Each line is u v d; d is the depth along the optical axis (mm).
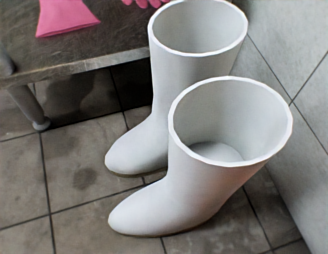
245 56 595
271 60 512
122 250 543
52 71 517
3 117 685
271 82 530
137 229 510
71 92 728
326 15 371
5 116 686
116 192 600
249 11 538
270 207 592
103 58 531
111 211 580
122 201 536
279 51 484
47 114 693
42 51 528
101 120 688
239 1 563
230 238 559
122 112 701
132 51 539
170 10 389
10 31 552
